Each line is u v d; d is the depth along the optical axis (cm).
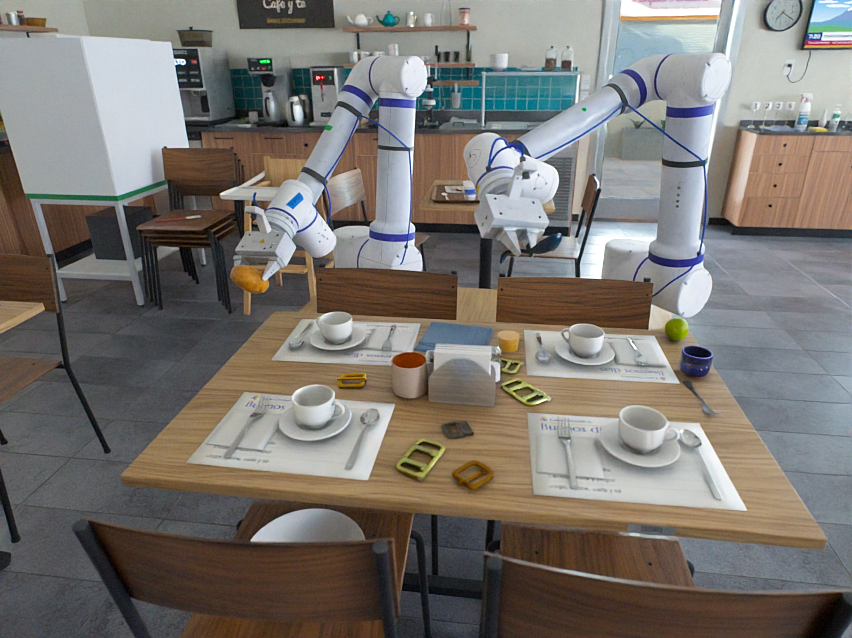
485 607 79.7
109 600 165.8
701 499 96.7
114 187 330.8
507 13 490.4
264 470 104.3
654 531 92.4
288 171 352.5
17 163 333.4
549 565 121.3
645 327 173.3
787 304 362.5
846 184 470.8
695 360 130.7
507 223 117.2
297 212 159.0
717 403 123.8
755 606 71.8
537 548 125.6
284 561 80.1
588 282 174.1
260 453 108.8
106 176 328.7
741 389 269.5
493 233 118.1
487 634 82.8
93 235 375.6
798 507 95.0
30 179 336.3
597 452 108.0
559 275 413.9
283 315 168.2
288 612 87.3
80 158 326.5
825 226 486.1
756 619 73.4
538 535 129.0
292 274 419.3
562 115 150.7
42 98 315.3
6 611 162.7
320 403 118.5
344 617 88.1
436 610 162.1
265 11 513.4
